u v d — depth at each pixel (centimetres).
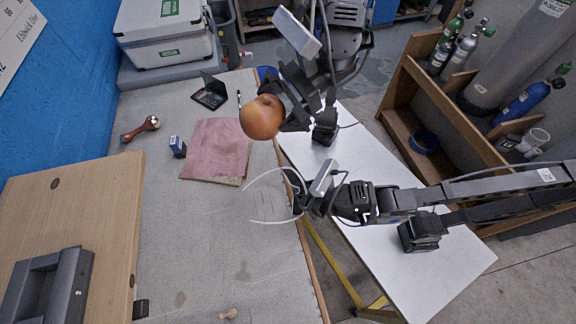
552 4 81.3
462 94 125.4
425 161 167.6
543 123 108.1
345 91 226.5
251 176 74.2
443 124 166.4
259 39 280.0
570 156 86.9
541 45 89.6
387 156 98.3
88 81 79.8
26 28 59.0
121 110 92.3
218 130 83.5
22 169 50.9
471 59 135.3
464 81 128.8
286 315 53.9
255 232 64.5
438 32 142.0
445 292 70.9
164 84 100.1
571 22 81.2
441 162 166.7
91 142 74.6
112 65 97.4
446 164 165.7
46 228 41.2
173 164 77.6
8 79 51.5
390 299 71.3
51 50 66.5
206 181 73.0
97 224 41.3
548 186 42.0
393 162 96.6
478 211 57.2
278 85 42.9
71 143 66.4
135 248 39.9
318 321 53.0
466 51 120.1
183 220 67.0
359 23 30.1
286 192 70.8
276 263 60.0
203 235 64.5
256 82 99.1
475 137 116.0
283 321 53.3
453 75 122.8
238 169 74.2
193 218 67.2
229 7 163.2
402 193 48.0
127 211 42.5
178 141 74.7
